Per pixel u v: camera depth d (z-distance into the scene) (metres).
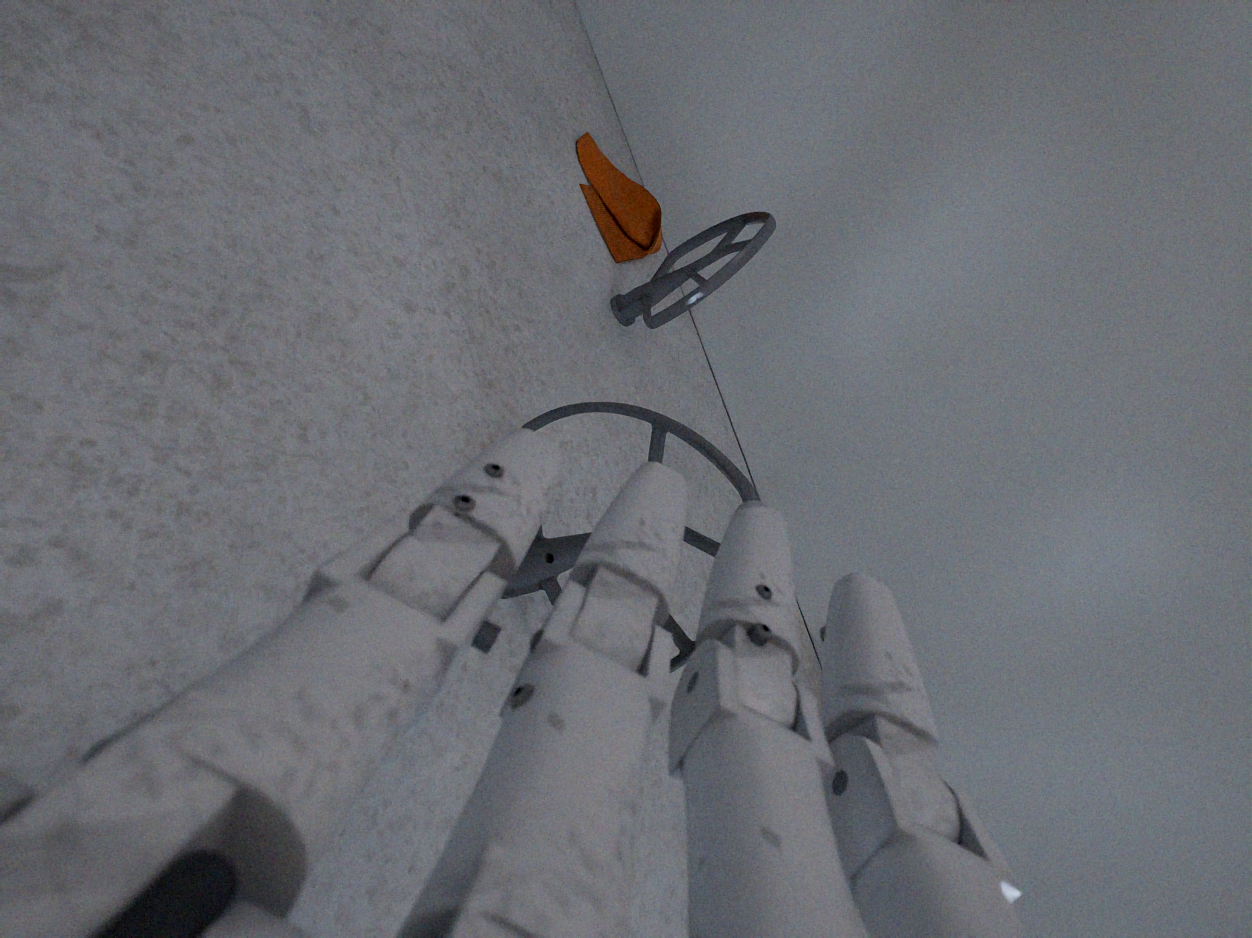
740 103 0.587
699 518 0.511
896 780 0.060
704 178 0.620
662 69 0.627
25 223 0.190
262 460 0.226
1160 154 0.425
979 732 0.555
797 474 0.614
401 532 0.056
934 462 0.540
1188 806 0.476
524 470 0.072
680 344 0.602
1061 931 0.543
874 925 0.051
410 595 0.052
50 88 0.208
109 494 0.185
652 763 0.356
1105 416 0.466
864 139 0.530
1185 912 0.489
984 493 0.522
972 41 0.476
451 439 0.308
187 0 0.264
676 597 0.439
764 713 0.063
